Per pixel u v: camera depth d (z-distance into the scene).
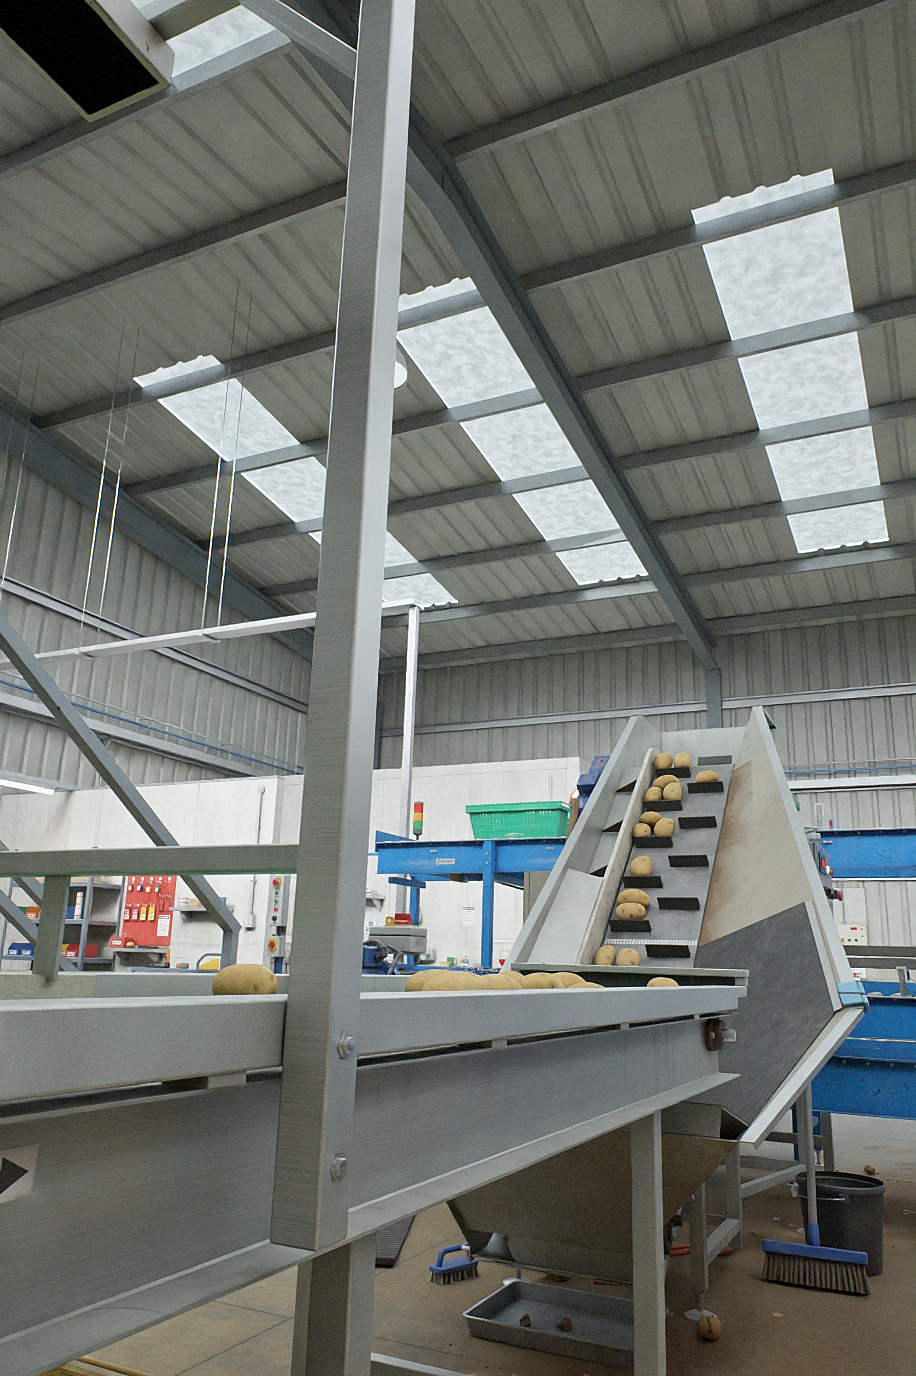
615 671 14.873
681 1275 3.060
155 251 8.267
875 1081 3.712
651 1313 1.518
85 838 9.301
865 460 10.220
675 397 9.500
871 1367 2.387
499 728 15.490
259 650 14.104
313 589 13.595
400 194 0.913
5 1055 0.506
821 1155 5.189
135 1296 0.632
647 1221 1.553
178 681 12.534
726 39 6.235
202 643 13.046
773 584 12.746
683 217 7.551
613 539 11.753
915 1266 3.237
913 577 12.313
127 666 11.791
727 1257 3.270
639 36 6.221
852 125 6.734
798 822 3.358
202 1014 0.640
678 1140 2.109
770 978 2.808
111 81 1.145
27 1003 0.541
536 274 8.139
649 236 7.745
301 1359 1.745
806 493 10.854
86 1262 0.608
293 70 6.434
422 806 6.404
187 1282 0.662
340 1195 0.687
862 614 12.957
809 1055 2.325
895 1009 4.472
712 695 14.049
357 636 0.774
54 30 1.084
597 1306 2.686
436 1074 1.026
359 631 0.777
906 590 12.607
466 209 7.404
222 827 8.617
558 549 12.049
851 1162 5.021
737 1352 2.454
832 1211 3.155
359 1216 0.848
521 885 5.804
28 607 10.561
